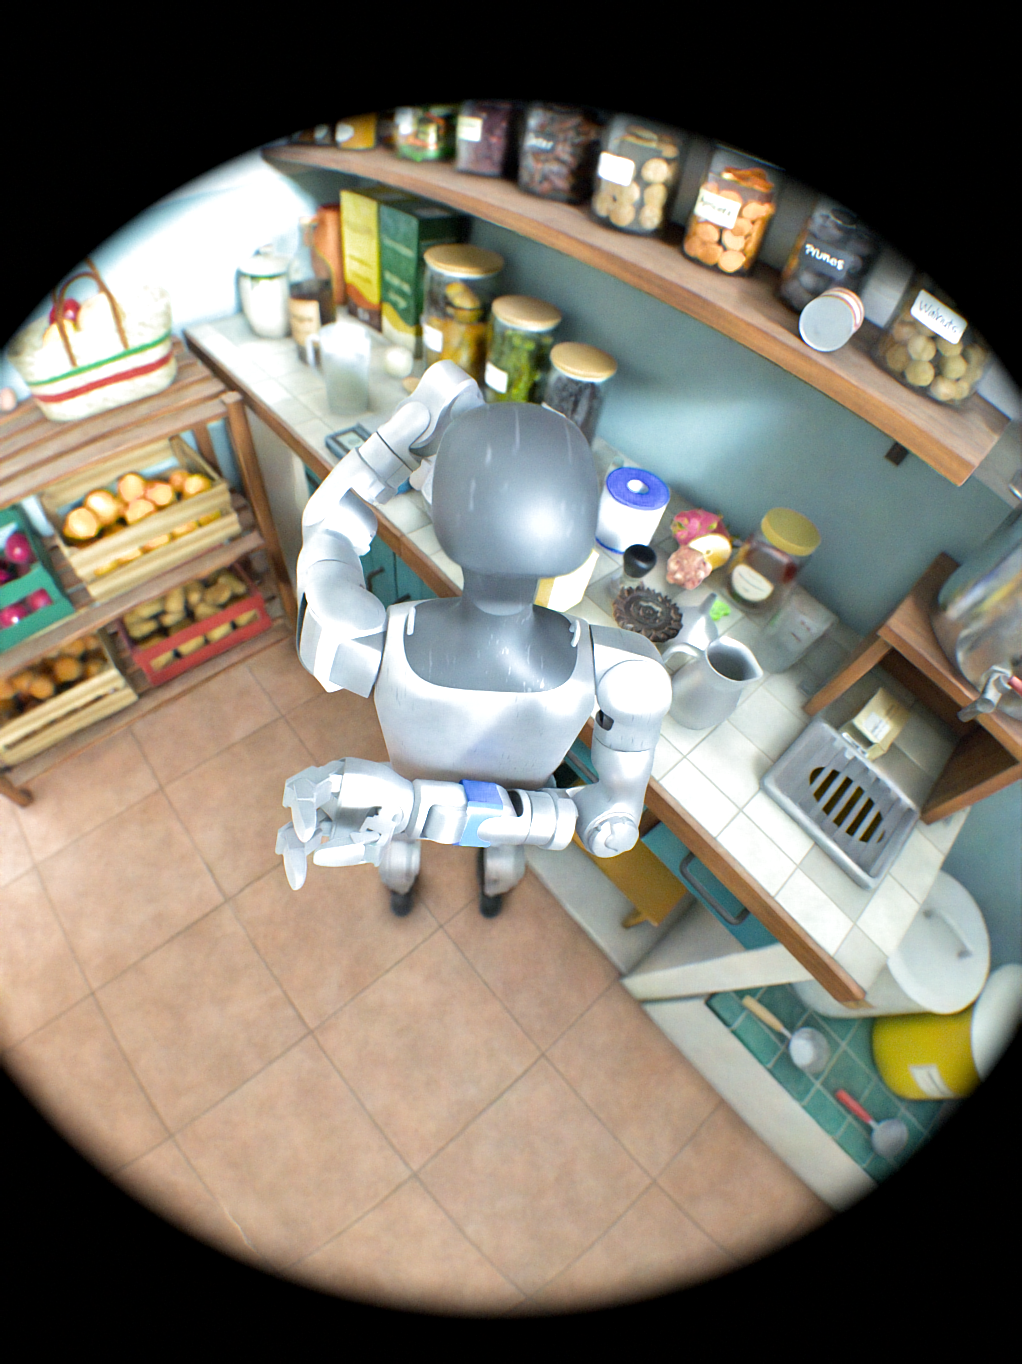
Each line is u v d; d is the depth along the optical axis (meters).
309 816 0.424
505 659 0.434
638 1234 1.060
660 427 0.976
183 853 1.396
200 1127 1.077
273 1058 1.180
